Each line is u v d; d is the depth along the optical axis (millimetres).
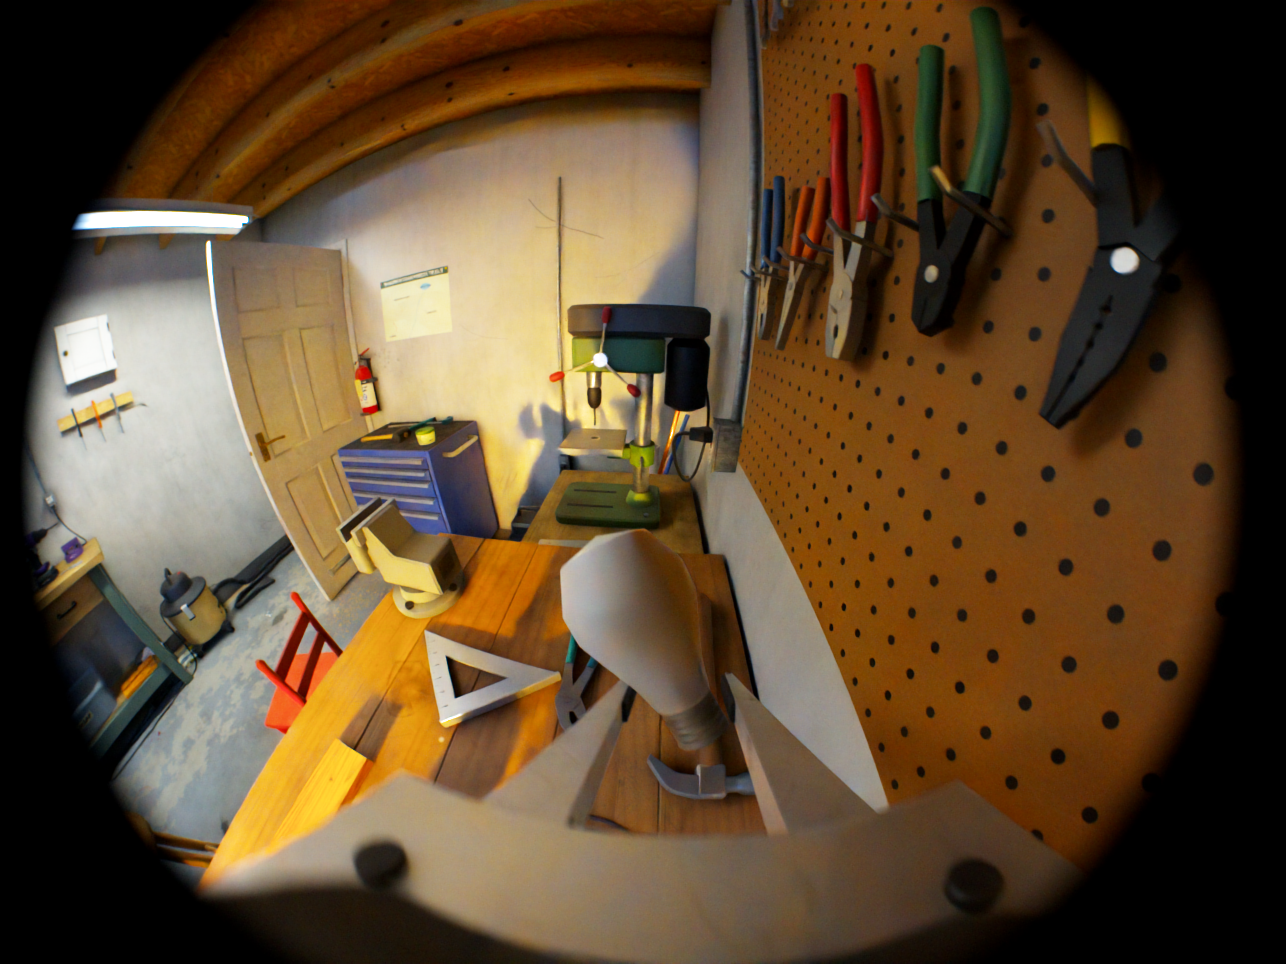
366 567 463
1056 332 52
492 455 1756
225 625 877
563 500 971
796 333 297
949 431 116
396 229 1151
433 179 1036
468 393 1588
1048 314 53
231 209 473
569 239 1216
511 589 548
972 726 71
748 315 503
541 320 1402
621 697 111
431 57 445
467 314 1389
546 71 581
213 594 878
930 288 96
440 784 236
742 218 517
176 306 606
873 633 160
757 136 345
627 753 304
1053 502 59
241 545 1262
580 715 338
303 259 946
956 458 111
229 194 560
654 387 1531
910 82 63
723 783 251
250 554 1331
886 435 168
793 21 118
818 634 263
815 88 147
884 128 101
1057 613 50
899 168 106
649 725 339
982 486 95
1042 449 64
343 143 628
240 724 560
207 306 816
